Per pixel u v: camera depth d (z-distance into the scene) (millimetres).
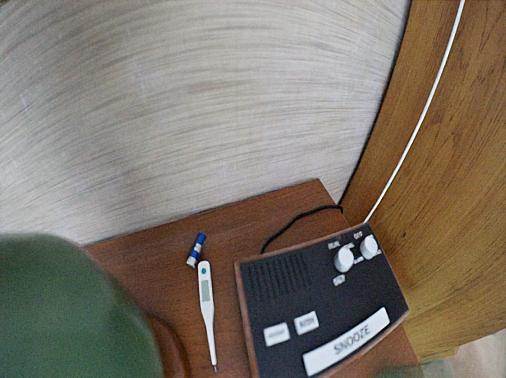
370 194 387
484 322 101
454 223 179
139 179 230
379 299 152
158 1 113
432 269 225
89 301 55
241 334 191
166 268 236
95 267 76
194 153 245
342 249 179
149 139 202
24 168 115
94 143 166
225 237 276
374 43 217
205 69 179
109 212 237
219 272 241
